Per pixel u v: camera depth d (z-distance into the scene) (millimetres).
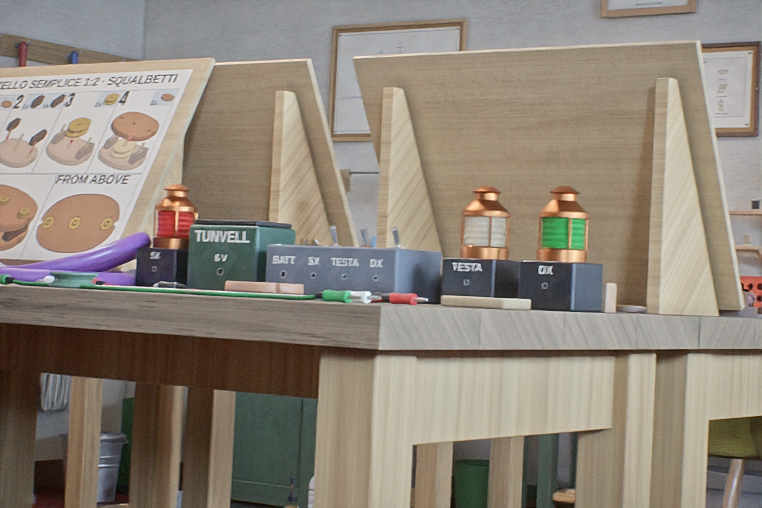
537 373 1664
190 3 6782
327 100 6370
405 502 1450
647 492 1826
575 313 1625
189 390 2923
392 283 1739
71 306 1558
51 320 1572
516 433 1634
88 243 2168
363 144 6265
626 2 5661
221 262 1889
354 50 6300
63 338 2281
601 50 1957
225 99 2301
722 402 2024
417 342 1405
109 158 2237
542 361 1672
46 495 6344
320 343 1395
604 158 2018
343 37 6332
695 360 1918
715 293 2016
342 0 6354
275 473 5810
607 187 2033
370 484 1409
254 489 5850
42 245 2211
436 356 1517
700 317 1856
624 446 1786
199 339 2145
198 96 2222
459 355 1548
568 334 1614
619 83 1963
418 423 1496
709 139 1931
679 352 1911
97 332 2246
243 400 5906
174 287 1794
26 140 2347
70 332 2274
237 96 2287
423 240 2168
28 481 2552
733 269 1988
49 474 6540
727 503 4392
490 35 5978
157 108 2242
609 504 1793
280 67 2225
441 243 2207
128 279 1947
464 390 1556
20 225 2256
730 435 2493
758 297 4993
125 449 6501
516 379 1632
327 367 1439
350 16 6329
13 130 2375
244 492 5874
